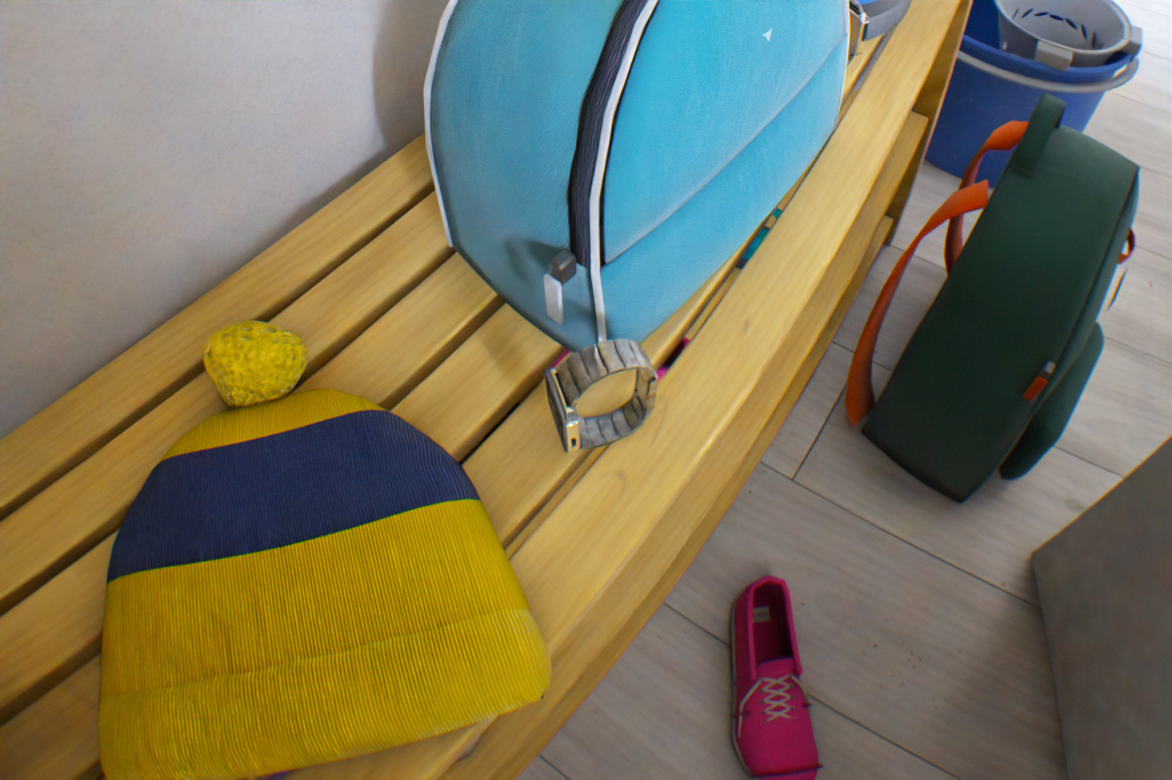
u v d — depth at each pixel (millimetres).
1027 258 499
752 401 532
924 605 518
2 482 318
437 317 416
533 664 229
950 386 551
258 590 259
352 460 312
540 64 335
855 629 516
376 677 222
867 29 594
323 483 303
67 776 191
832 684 476
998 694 423
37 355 380
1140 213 856
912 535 582
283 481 305
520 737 336
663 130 326
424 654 229
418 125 598
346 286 441
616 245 331
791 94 409
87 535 298
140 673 218
